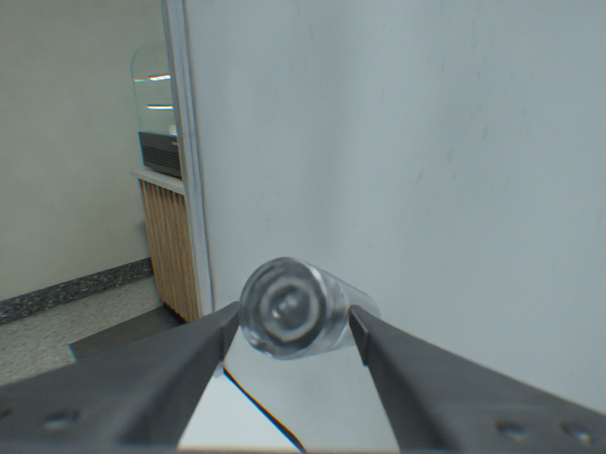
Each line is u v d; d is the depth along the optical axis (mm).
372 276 298
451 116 215
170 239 1609
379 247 284
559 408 54
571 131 172
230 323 106
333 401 379
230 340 107
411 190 251
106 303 2099
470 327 239
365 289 306
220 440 476
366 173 270
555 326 204
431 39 214
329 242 320
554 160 180
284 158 345
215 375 583
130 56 2004
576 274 189
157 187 1556
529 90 180
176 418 63
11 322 1890
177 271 1678
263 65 330
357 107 259
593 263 183
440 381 62
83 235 2073
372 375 90
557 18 165
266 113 346
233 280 491
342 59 258
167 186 1431
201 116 443
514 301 214
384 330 97
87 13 1794
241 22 336
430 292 258
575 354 201
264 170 373
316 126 301
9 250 1815
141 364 65
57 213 1937
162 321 1935
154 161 1617
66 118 1849
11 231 1800
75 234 2038
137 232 2328
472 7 192
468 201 219
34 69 1694
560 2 162
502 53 185
